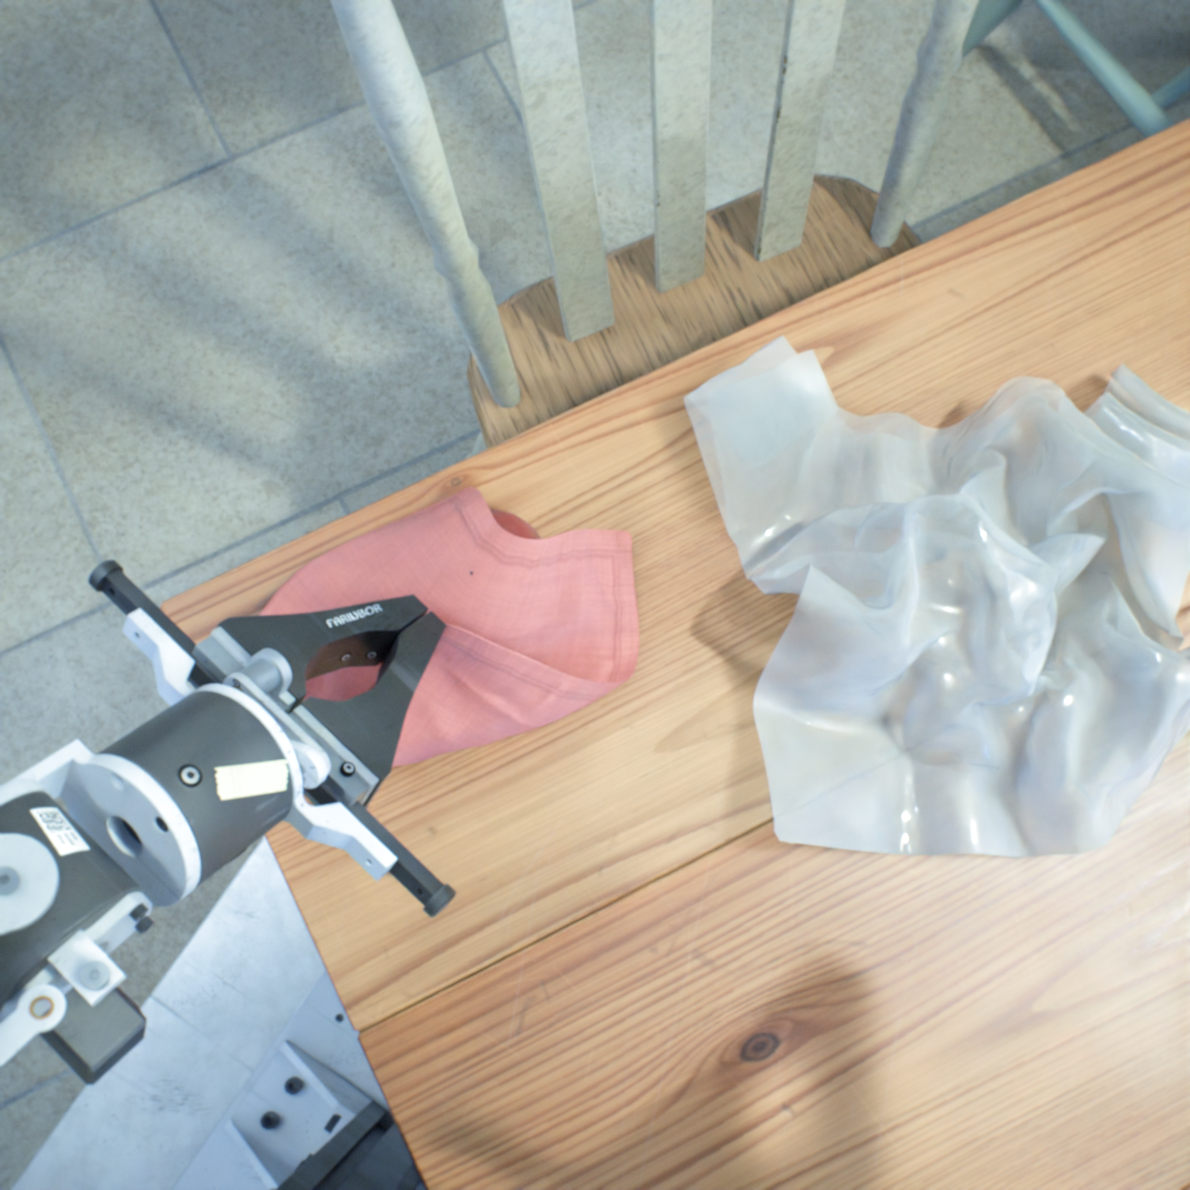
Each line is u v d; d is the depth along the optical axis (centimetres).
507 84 155.1
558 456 65.9
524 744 63.0
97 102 154.3
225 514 144.1
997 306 67.7
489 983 60.7
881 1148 59.3
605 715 63.3
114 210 151.7
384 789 62.5
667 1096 59.7
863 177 152.9
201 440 145.8
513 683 60.0
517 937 61.1
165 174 152.4
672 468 65.8
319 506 144.6
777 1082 59.9
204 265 150.1
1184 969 61.0
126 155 152.9
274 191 152.1
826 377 66.9
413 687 54.4
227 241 150.7
